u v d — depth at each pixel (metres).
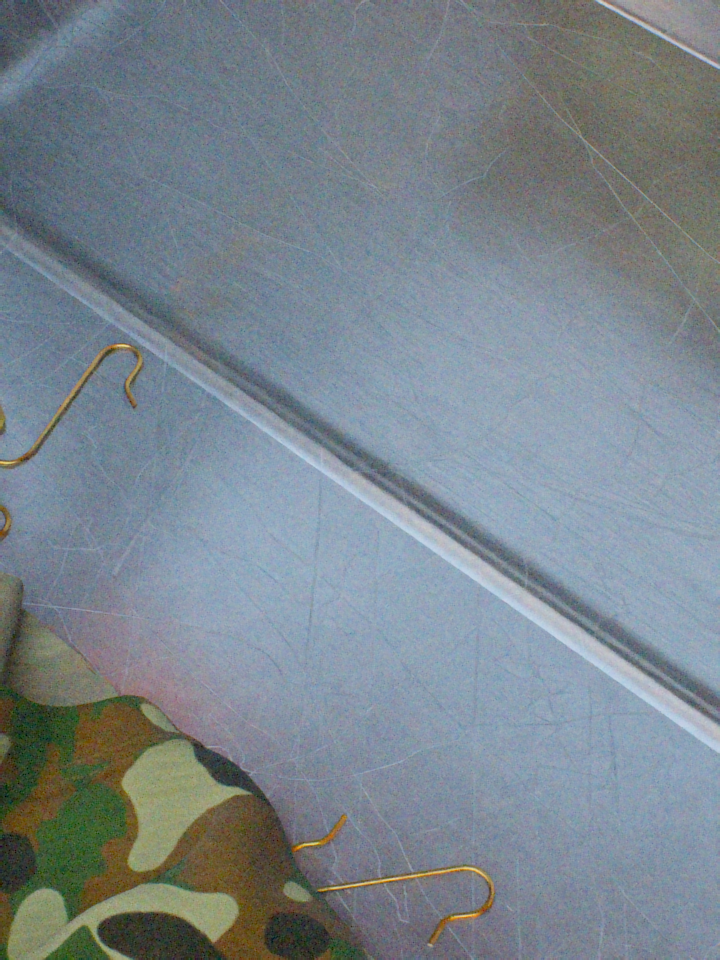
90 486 0.523
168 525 0.515
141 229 0.514
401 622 0.497
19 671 0.492
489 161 0.390
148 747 0.470
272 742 0.483
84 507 0.520
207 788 0.458
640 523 0.442
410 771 0.477
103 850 0.459
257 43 0.418
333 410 0.508
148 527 0.516
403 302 0.448
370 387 0.486
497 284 0.417
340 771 0.478
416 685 0.488
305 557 0.508
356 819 0.471
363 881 0.462
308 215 0.451
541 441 0.448
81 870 0.458
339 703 0.487
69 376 0.541
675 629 0.463
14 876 0.461
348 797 0.474
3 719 0.461
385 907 0.460
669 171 0.355
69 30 0.470
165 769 0.466
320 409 0.513
